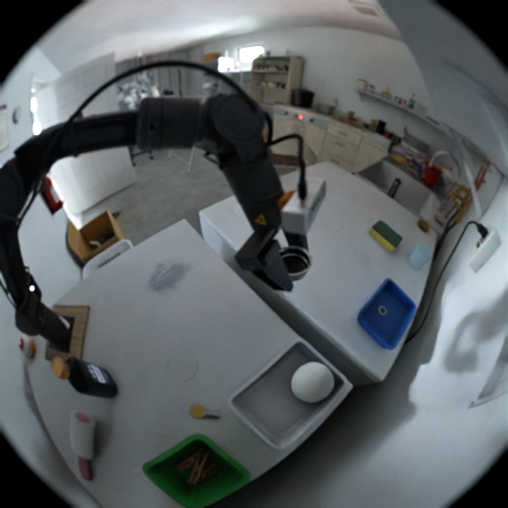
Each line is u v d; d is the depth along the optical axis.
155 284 0.385
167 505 0.090
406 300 0.368
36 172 0.078
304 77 2.116
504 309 0.115
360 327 0.352
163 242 0.461
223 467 0.178
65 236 1.040
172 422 0.223
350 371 0.352
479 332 0.164
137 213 1.915
